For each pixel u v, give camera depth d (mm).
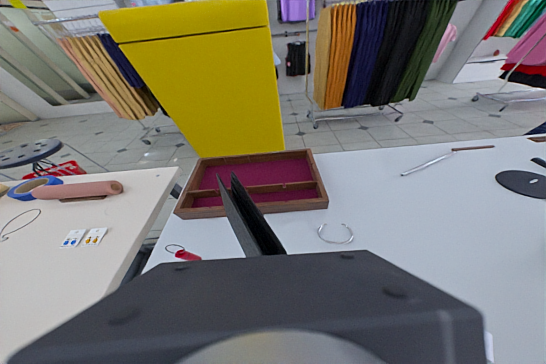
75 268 333
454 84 3114
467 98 2628
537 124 1955
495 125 2015
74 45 1497
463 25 2763
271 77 1204
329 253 87
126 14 831
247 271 70
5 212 468
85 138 2769
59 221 427
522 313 232
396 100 2018
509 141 505
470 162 454
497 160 451
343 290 53
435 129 2064
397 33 1512
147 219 409
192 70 1062
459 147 504
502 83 2950
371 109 2637
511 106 2320
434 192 392
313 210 385
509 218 332
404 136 2011
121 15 829
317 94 2149
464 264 281
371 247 314
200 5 868
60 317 275
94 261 341
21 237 400
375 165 478
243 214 162
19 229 419
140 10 837
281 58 3022
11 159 1178
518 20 2453
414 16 1433
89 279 315
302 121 2537
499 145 495
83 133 2931
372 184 427
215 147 1557
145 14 843
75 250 363
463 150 493
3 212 469
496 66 2939
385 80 1799
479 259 284
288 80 3334
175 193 596
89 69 1607
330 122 2436
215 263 80
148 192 477
